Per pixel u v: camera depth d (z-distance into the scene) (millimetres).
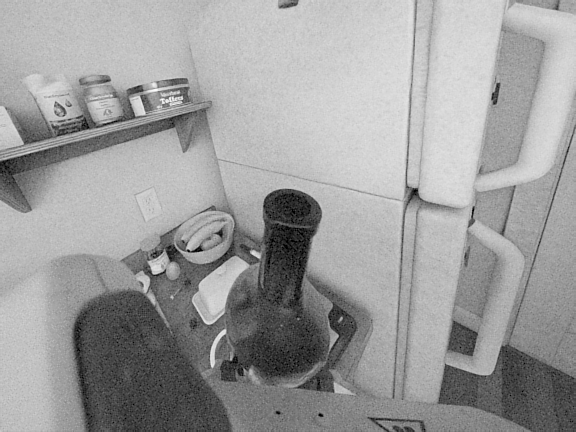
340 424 82
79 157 594
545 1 630
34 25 508
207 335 483
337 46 342
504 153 794
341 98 365
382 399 97
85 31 571
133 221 709
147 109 546
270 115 508
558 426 766
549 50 217
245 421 84
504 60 723
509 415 809
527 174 253
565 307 808
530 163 249
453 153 278
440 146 286
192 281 636
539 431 764
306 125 439
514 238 840
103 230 654
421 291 373
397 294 413
